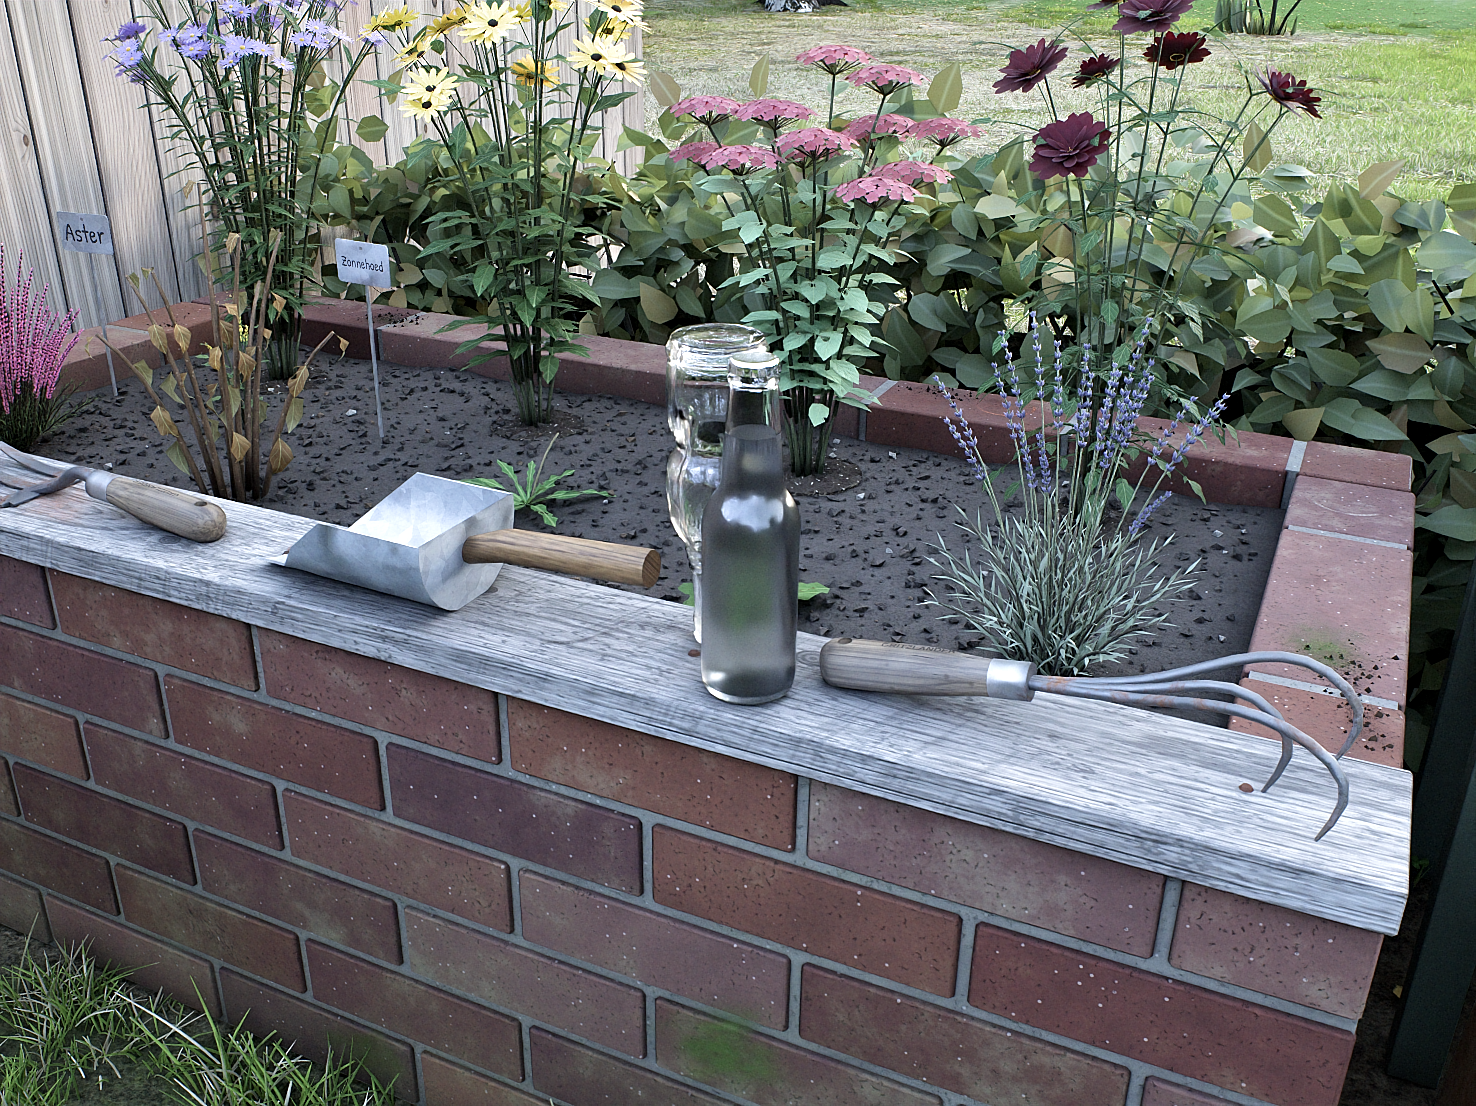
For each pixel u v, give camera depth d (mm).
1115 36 10221
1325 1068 695
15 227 1635
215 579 921
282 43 1438
